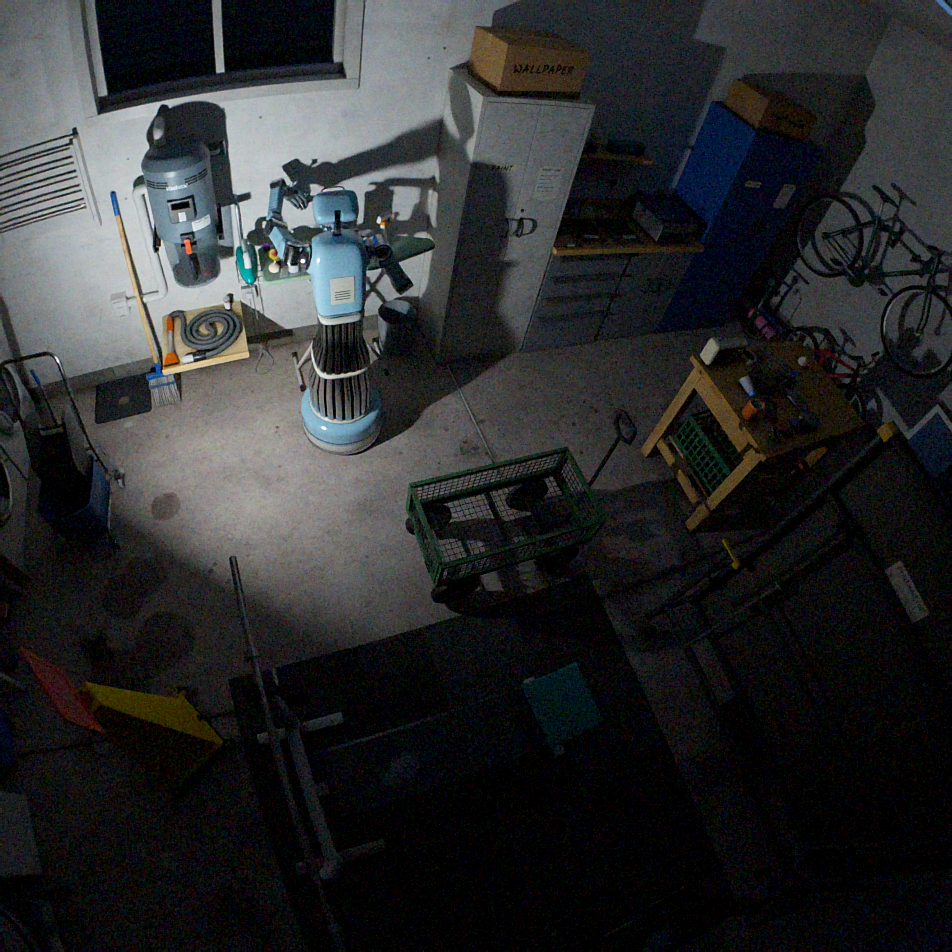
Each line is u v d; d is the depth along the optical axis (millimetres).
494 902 1986
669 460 3236
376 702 2426
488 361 3719
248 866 1934
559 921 1956
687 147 3198
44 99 1679
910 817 1330
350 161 2636
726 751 2473
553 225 2924
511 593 2826
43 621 2335
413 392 3475
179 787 1973
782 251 4310
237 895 1853
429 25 2115
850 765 1628
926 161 2695
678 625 2504
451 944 1860
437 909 1944
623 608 2859
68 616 2380
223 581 2634
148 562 2617
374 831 2104
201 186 2166
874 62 2696
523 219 2823
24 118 1697
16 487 2548
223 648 2452
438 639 2635
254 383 3347
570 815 2238
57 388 3049
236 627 2519
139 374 3235
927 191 2792
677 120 2984
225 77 2078
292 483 2999
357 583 2741
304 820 2085
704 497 3350
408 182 2870
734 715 2435
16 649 2205
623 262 3348
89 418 3033
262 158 2436
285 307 3312
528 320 3552
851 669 1618
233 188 2512
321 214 2078
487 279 3122
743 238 3504
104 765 2040
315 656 2507
